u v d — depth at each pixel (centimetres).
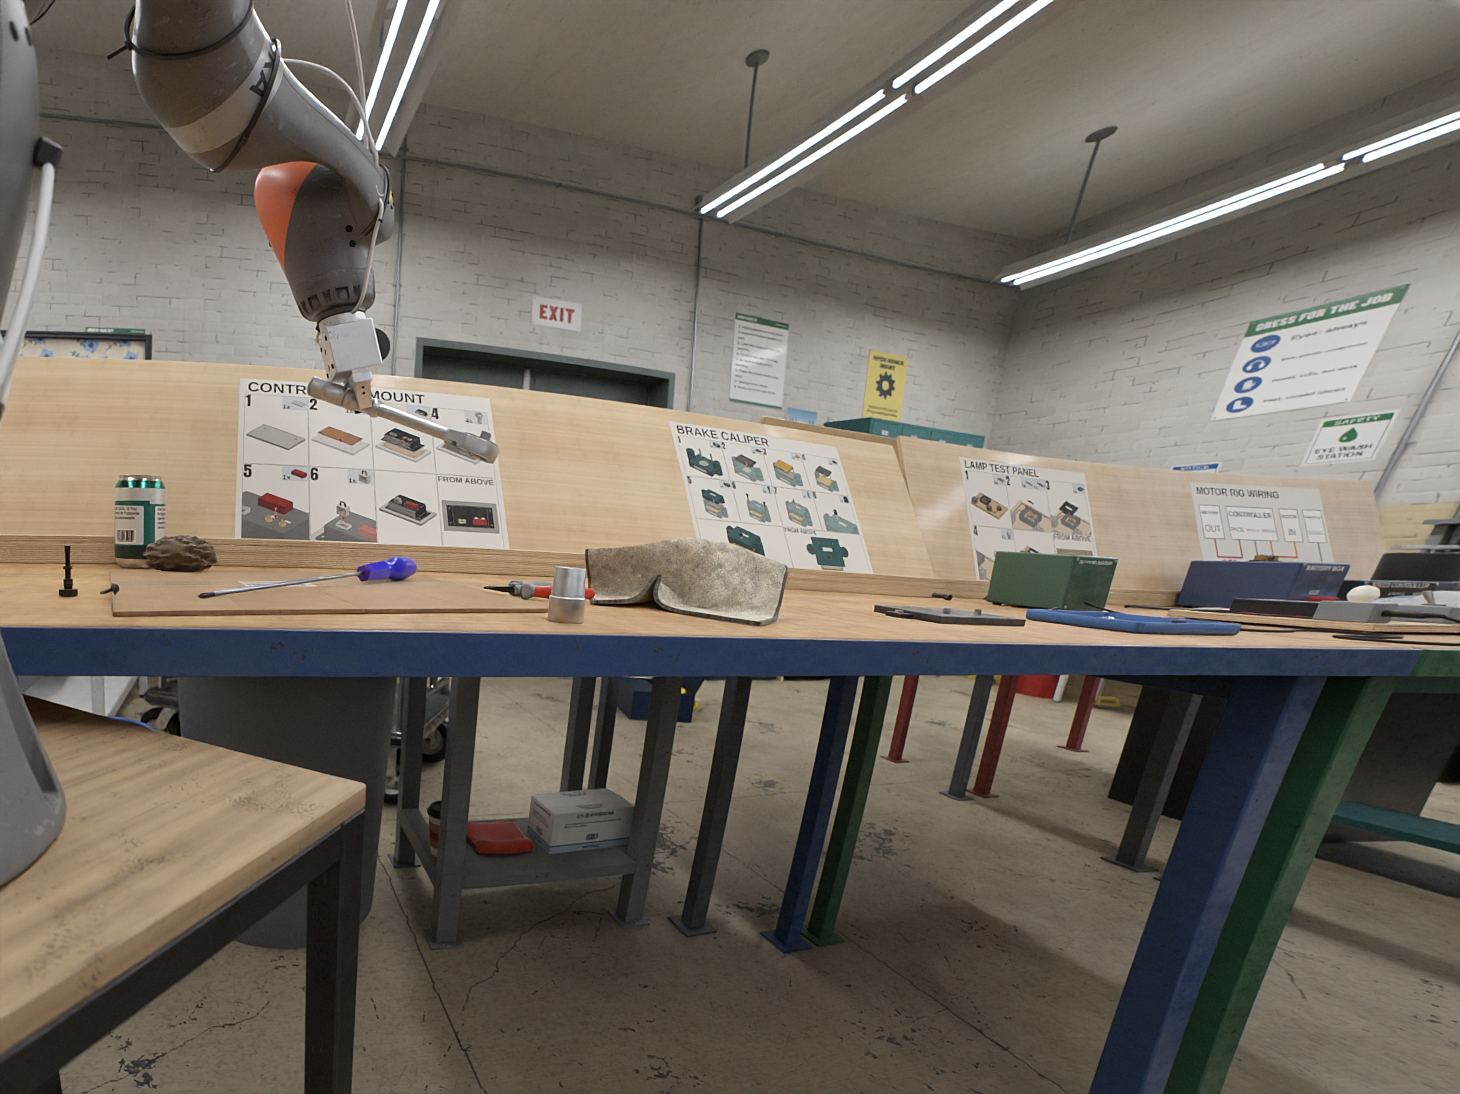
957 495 135.8
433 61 254.8
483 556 103.9
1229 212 339.3
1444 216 345.3
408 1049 122.2
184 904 27.2
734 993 138.4
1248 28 315.5
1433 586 138.6
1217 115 368.6
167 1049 118.0
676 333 454.6
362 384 80.2
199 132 60.1
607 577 76.5
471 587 78.1
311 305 78.7
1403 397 350.0
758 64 328.8
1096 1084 94.2
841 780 270.7
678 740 320.4
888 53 321.3
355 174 68.9
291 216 73.7
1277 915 86.6
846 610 83.8
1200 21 309.8
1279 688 78.2
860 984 140.3
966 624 76.4
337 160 66.9
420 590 71.9
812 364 480.6
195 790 38.3
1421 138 291.6
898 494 130.8
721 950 154.3
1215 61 332.4
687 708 349.8
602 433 117.9
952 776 254.3
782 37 314.2
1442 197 346.3
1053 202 446.0
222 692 138.5
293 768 42.6
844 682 141.4
